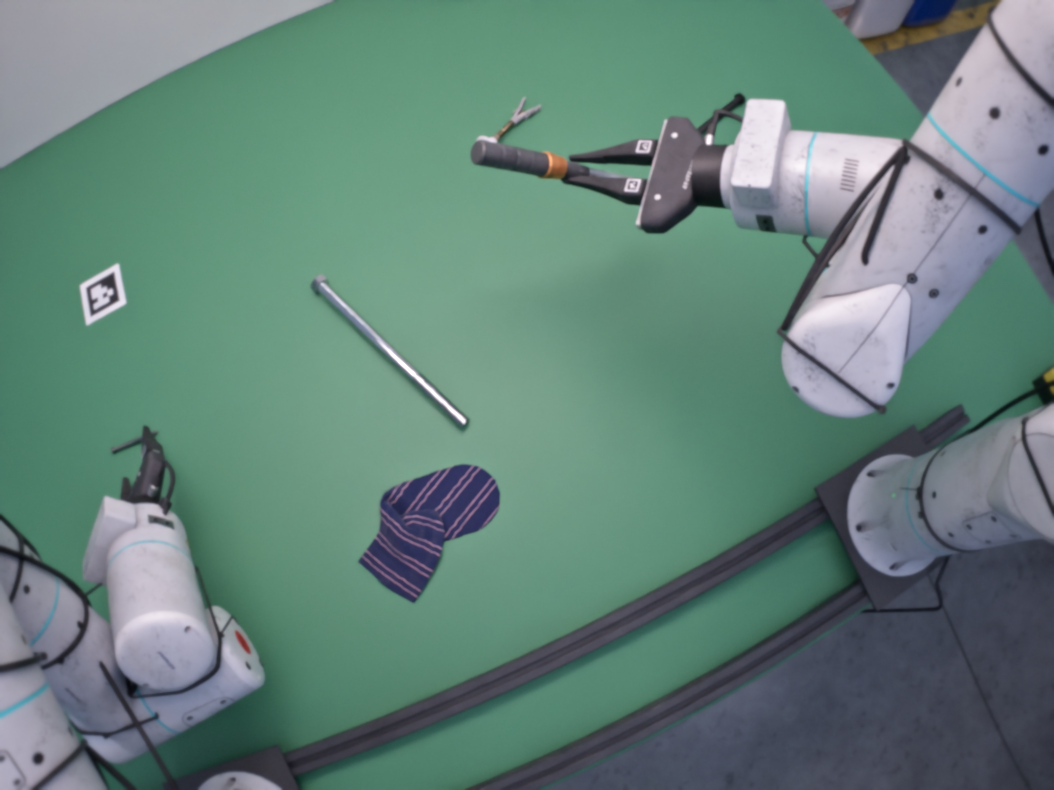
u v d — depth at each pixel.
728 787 1.334
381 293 0.918
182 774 0.712
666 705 0.725
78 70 0.939
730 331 0.902
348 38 1.074
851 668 1.414
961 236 0.389
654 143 0.658
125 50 0.962
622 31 1.077
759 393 0.875
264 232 0.950
